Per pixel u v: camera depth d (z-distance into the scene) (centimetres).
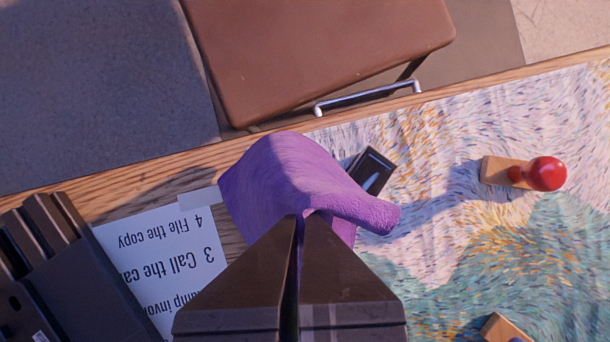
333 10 61.7
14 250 35.0
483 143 36.4
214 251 36.6
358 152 36.4
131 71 111.4
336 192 17.4
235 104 61.8
